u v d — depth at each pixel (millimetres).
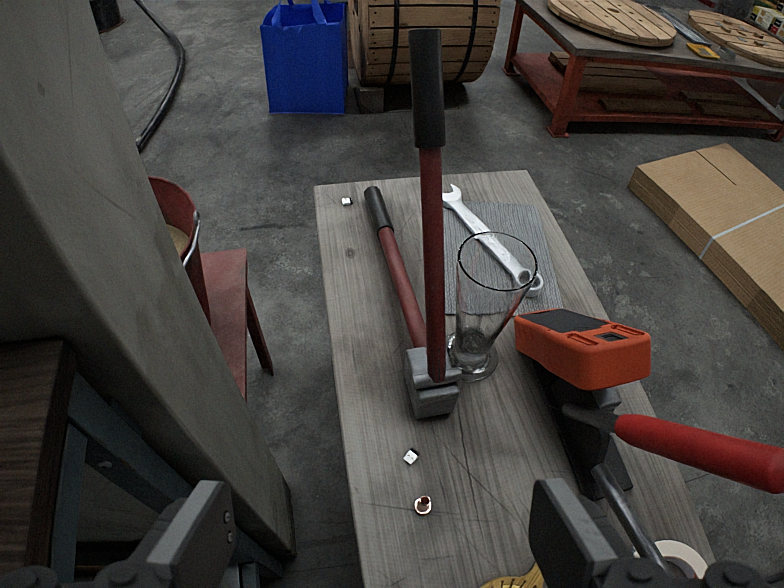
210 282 852
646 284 1439
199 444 413
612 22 1703
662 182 1619
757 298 1338
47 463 216
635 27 1696
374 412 567
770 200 1611
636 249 1537
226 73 2242
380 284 692
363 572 452
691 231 1525
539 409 574
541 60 2223
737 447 270
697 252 1528
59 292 233
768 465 238
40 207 196
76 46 231
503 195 828
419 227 769
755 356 1269
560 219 1613
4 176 173
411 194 820
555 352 497
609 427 429
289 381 1197
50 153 206
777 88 2120
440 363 504
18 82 175
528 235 760
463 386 592
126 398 327
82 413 272
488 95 2147
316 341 1275
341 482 1040
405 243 745
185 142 1850
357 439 545
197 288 672
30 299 232
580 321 541
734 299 1412
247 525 660
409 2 1609
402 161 1786
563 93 1809
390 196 815
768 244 1444
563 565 95
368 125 1940
